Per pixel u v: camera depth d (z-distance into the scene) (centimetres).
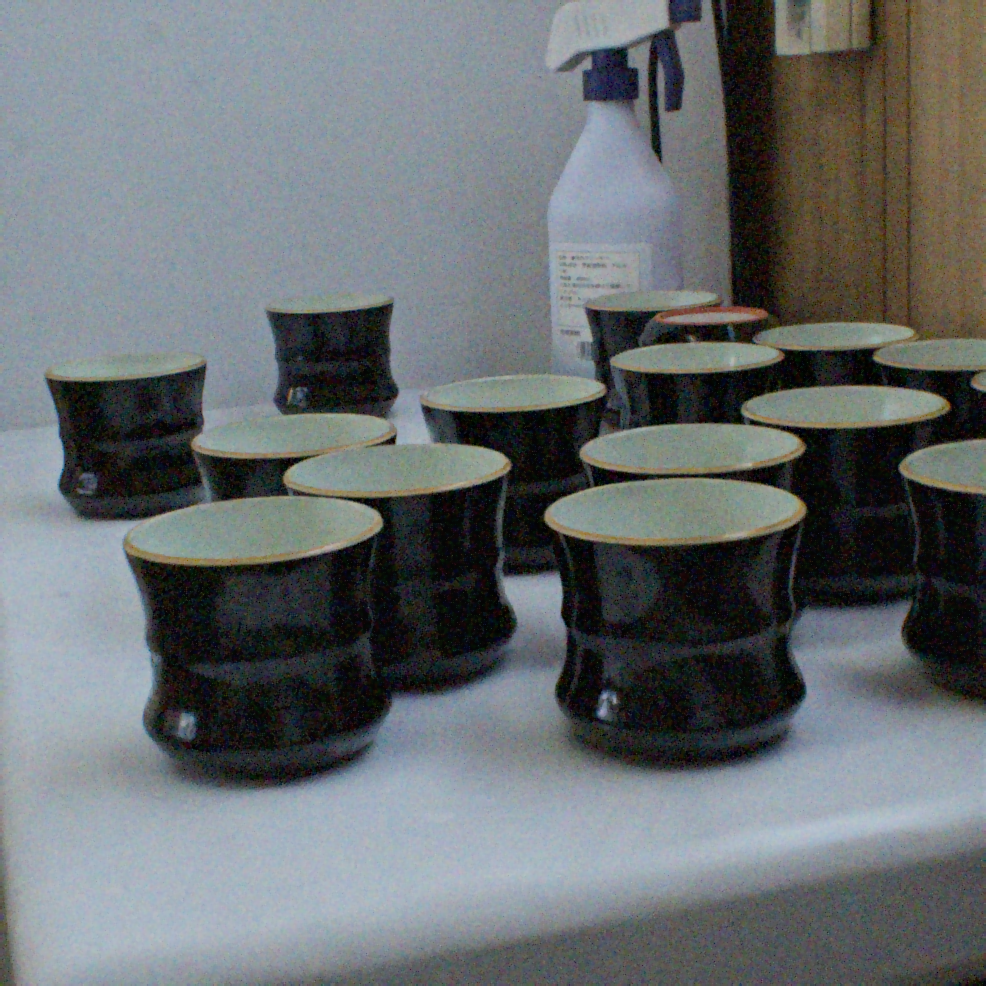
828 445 65.5
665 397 79.0
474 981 45.3
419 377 123.0
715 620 51.5
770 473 59.9
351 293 112.3
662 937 46.6
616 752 53.5
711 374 78.1
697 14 105.9
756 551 51.2
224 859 48.1
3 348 114.5
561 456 72.9
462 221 121.7
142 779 54.0
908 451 65.9
